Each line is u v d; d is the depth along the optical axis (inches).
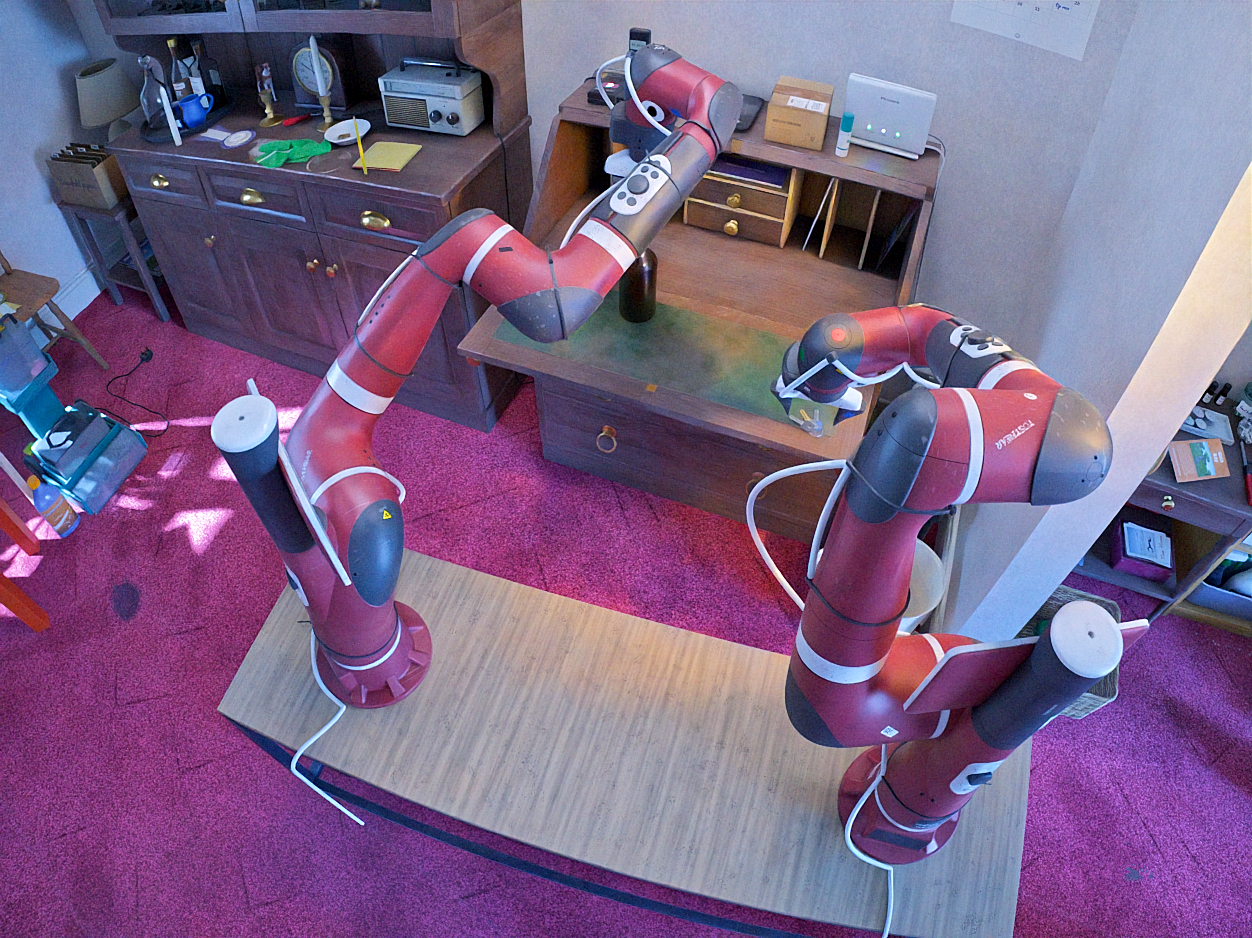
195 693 68.70
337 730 45.73
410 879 58.67
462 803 43.11
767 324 62.05
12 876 54.35
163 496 84.89
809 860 40.96
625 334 60.93
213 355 101.40
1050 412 23.96
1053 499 24.41
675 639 50.86
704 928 56.69
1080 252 54.91
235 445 30.41
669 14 64.34
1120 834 59.46
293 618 50.92
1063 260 60.00
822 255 67.99
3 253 91.11
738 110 42.69
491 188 74.88
